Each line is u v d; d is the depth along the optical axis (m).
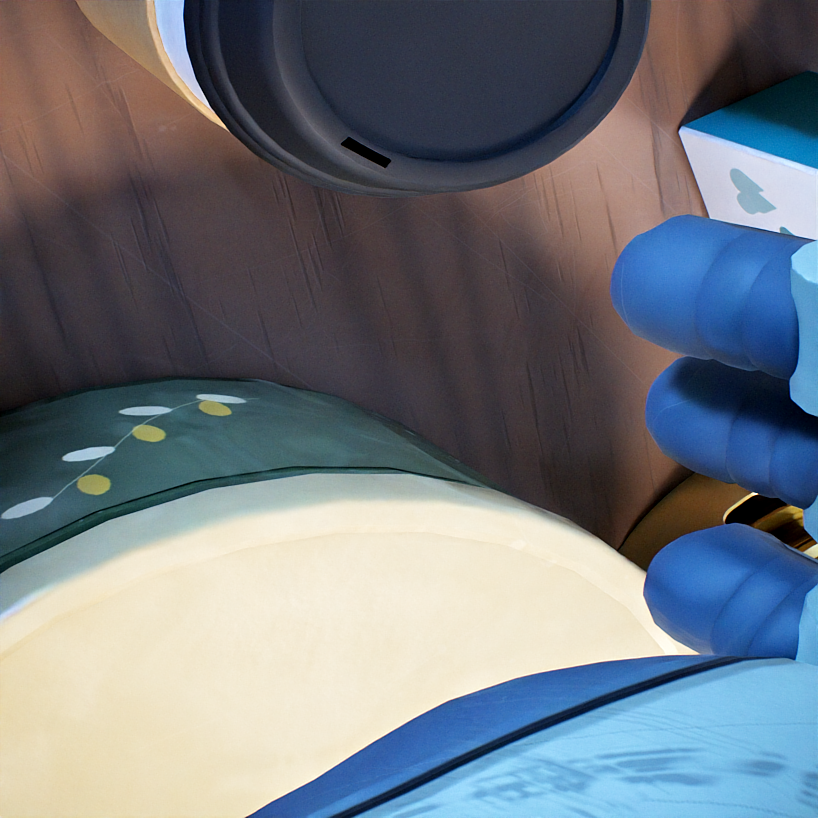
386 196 0.291
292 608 0.340
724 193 0.422
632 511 0.461
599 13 0.282
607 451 0.451
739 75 0.424
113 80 0.367
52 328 0.383
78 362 0.388
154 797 0.345
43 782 0.334
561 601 0.365
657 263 0.140
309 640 0.345
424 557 0.348
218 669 0.339
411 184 0.277
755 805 0.072
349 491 0.338
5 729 0.327
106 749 0.337
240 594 0.335
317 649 0.346
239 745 0.348
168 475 0.347
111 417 0.374
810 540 0.459
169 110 0.374
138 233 0.382
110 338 0.389
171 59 0.291
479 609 0.357
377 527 0.340
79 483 0.349
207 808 0.351
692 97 0.422
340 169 0.274
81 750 0.335
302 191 0.393
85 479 0.351
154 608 0.329
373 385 0.418
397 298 0.412
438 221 0.409
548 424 0.441
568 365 0.437
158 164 0.378
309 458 0.357
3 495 0.353
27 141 0.365
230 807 0.353
